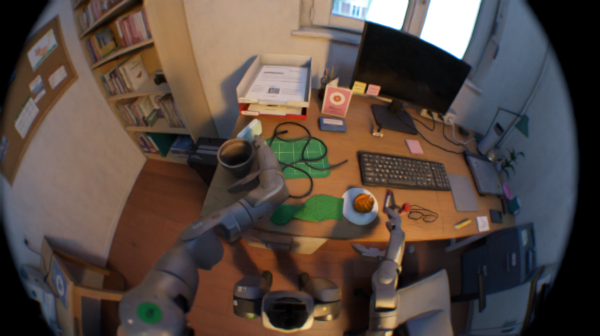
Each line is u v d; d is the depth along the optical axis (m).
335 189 0.590
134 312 0.082
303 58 0.782
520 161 0.702
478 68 0.665
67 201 0.589
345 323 0.844
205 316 0.840
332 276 1.045
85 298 0.489
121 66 0.723
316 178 0.612
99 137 0.905
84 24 0.339
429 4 0.506
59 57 0.285
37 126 0.267
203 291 0.945
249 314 0.397
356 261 1.098
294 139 0.705
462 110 0.906
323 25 0.817
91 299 0.553
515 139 0.769
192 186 1.398
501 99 0.654
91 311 0.478
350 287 0.994
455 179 0.611
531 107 0.461
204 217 0.293
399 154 0.684
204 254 0.249
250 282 0.481
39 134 0.301
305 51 0.886
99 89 0.792
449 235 0.474
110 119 0.993
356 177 0.617
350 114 0.811
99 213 0.924
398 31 0.459
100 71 0.725
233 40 0.859
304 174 0.617
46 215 0.357
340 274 1.051
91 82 0.688
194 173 1.470
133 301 0.093
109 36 0.579
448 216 0.518
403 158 0.648
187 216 1.249
